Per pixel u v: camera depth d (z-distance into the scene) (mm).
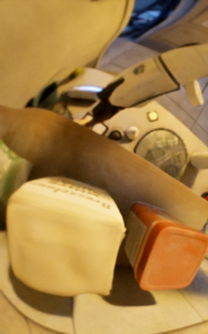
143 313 162
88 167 164
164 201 250
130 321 138
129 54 746
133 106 203
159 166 694
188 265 166
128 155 190
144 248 141
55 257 54
